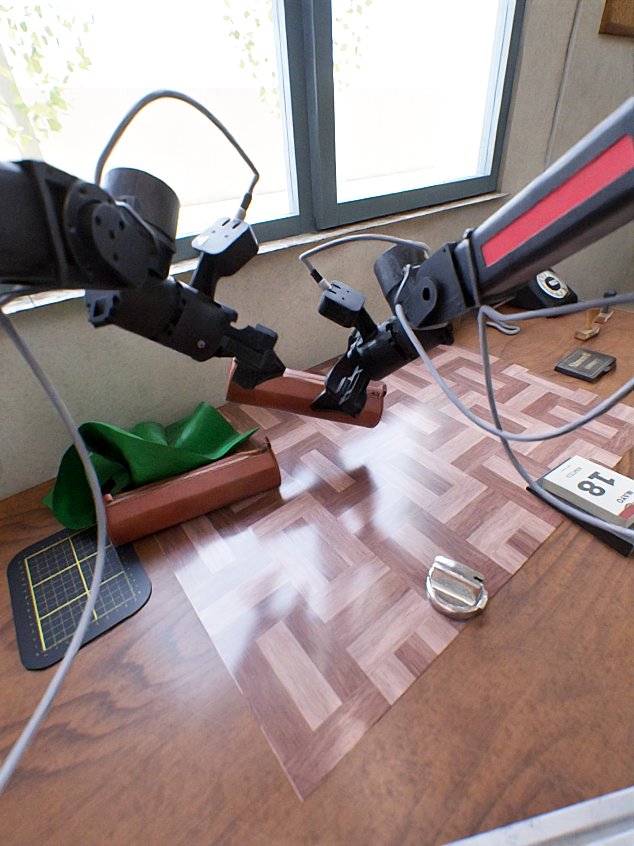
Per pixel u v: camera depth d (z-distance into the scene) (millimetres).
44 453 629
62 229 235
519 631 412
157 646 419
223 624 433
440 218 981
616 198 233
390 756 336
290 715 362
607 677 374
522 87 981
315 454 650
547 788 315
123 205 294
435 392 779
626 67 1235
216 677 392
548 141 1134
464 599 424
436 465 614
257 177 383
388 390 794
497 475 591
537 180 276
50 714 374
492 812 306
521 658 391
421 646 404
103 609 452
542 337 949
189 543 521
